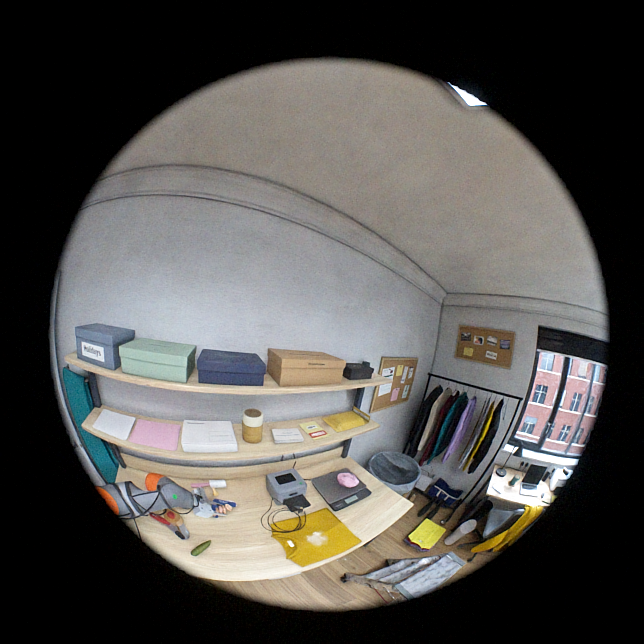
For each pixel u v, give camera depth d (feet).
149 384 1.091
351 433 2.893
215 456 1.551
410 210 2.213
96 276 0.727
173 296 1.786
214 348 2.246
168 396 1.819
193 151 0.836
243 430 2.096
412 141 0.870
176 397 1.904
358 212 2.649
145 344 1.264
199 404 2.137
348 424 3.096
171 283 1.735
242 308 2.425
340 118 0.750
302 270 2.886
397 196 1.970
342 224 2.982
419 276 4.768
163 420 1.673
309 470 3.251
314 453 3.564
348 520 1.861
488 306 4.608
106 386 1.004
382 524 1.705
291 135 1.027
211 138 0.743
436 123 0.463
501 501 1.732
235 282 2.304
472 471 2.877
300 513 1.942
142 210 1.050
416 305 5.092
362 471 3.382
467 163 0.807
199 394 2.137
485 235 1.938
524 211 0.825
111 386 1.089
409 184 1.630
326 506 2.207
